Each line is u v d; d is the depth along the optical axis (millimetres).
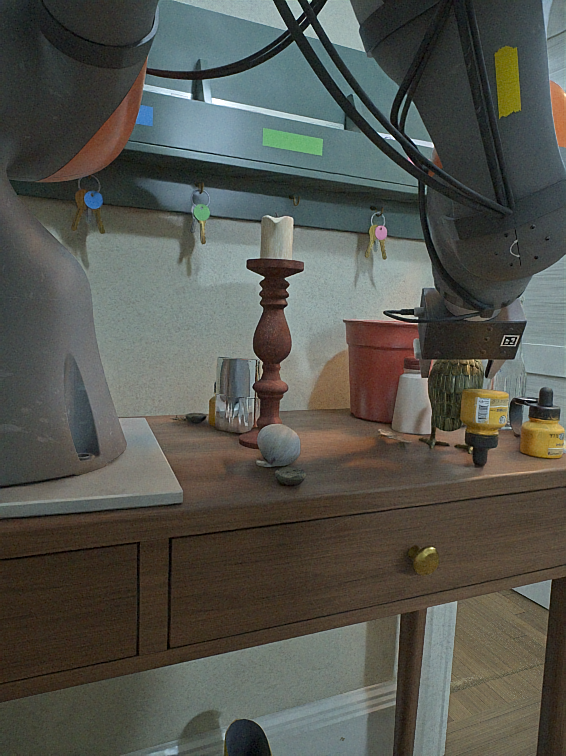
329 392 979
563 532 667
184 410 876
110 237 799
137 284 823
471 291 523
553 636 724
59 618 435
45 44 451
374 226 935
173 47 792
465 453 670
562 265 1740
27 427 455
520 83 356
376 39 368
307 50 283
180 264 845
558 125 421
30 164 502
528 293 1856
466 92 362
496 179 376
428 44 341
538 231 414
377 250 984
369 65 921
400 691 1054
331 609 541
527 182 387
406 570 573
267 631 516
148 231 820
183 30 794
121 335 822
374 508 520
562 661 711
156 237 826
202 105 754
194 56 805
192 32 800
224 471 554
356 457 630
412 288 1025
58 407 477
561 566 676
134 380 838
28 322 465
